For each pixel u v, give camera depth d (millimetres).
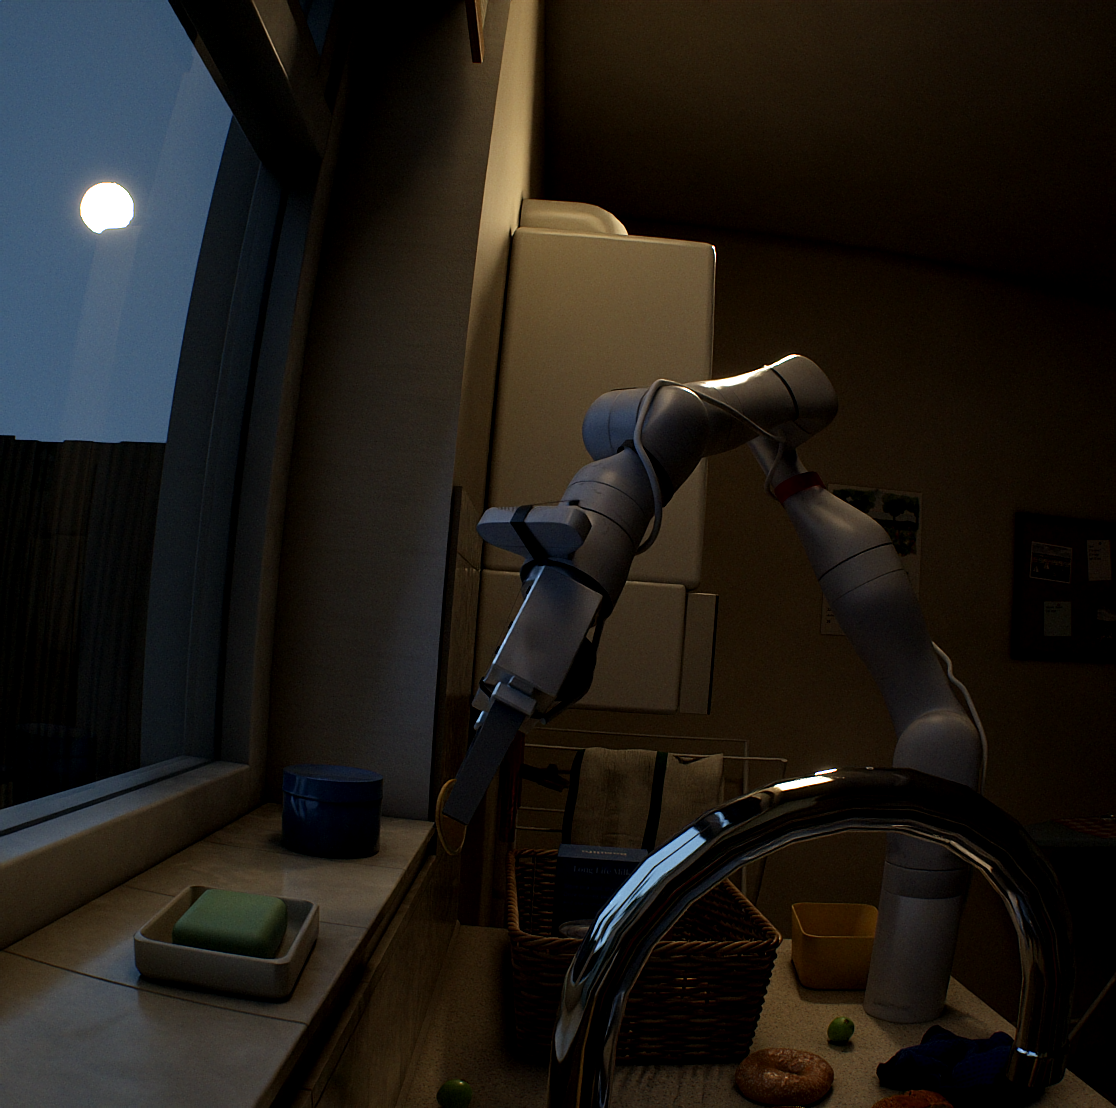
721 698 2420
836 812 274
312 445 889
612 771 1906
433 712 871
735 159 2108
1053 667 2448
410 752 867
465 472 1003
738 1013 764
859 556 945
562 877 880
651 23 1583
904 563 2459
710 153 2093
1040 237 2237
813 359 2503
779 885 2381
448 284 905
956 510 2478
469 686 1149
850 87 1716
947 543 2469
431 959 860
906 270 2535
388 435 891
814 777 281
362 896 583
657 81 1796
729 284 2515
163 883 537
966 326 2525
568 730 2306
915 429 2494
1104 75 1443
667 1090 704
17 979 336
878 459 2484
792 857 2389
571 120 1993
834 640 2440
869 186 2146
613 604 693
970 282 2538
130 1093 267
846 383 2499
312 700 869
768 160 2092
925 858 863
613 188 2333
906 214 2265
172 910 438
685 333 1307
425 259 907
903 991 851
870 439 2488
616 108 1924
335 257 906
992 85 1593
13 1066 258
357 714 869
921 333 2519
